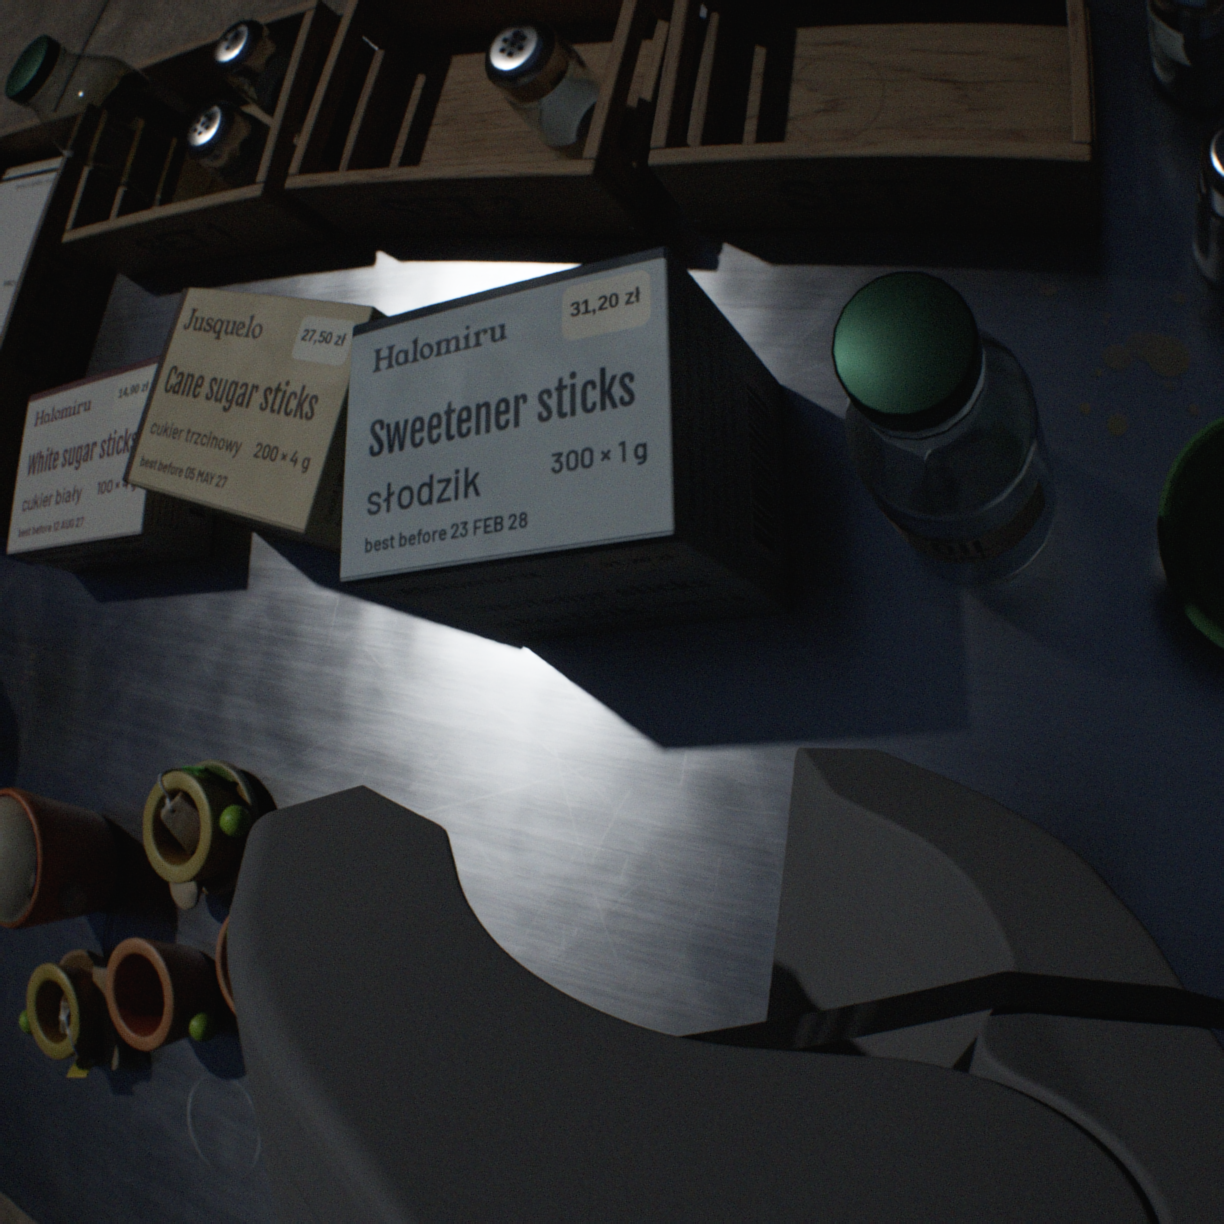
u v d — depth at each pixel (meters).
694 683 0.485
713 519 0.390
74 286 0.709
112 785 0.627
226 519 0.616
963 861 0.120
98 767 0.634
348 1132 0.080
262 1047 0.091
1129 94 0.437
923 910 0.125
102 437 0.596
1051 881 0.115
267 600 0.593
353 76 0.614
